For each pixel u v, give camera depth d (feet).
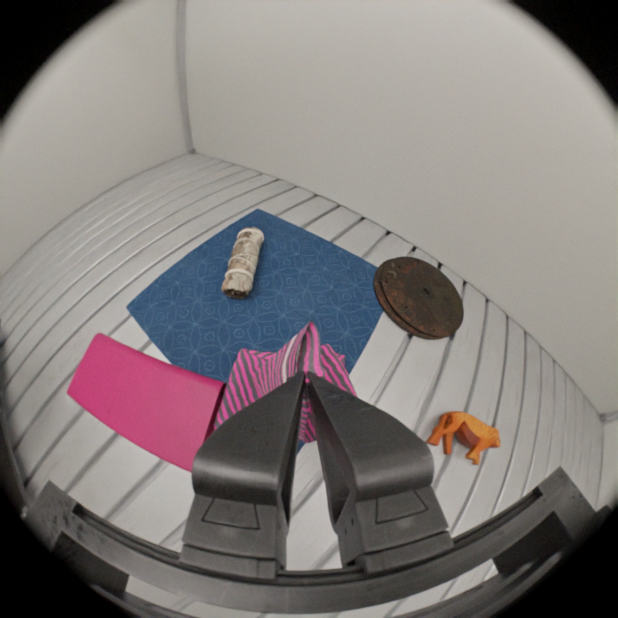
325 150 1.160
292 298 0.884
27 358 0.460
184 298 0.814
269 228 1.135
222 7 0.484
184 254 0.961
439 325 0.882
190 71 1.087
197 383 0.571
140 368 0.555
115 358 0.550
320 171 1.294
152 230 1.050
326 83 0.817
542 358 0.874
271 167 1.507
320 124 1.042
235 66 0.929
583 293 0.576
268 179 1.524
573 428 0.580
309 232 1.154
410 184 1.003
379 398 0.697
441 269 1.153
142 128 1.277
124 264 0.879
